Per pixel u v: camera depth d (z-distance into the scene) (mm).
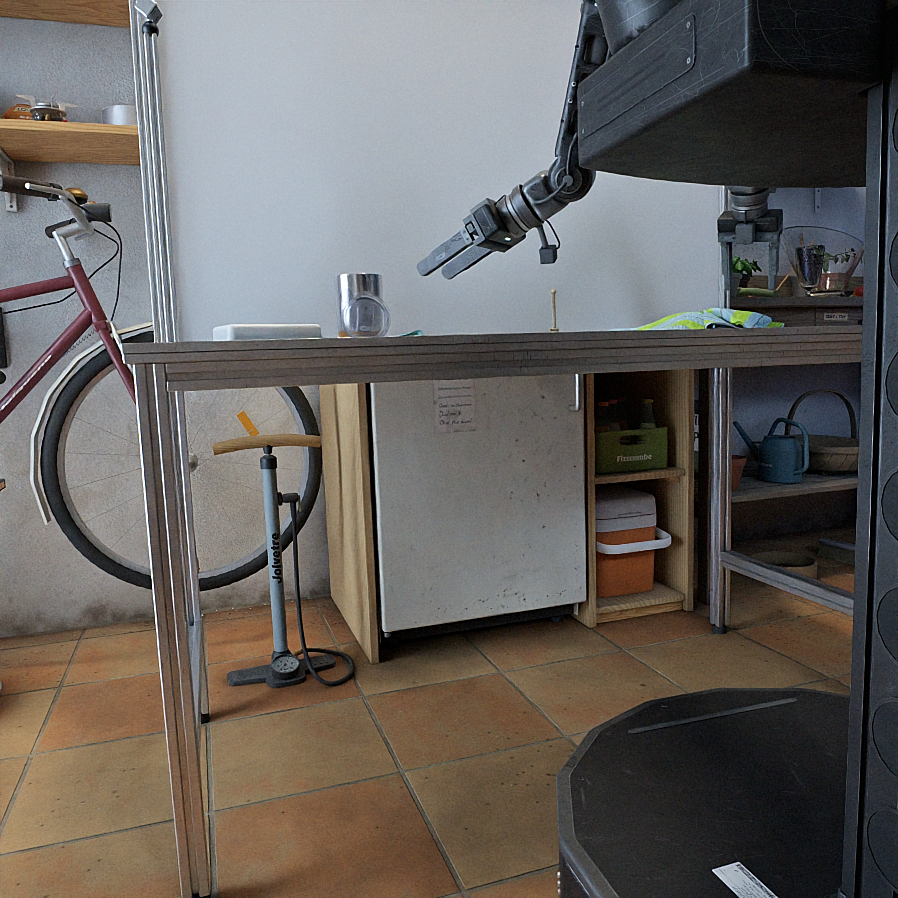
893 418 536
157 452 919
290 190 1504
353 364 974
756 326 1436
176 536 928
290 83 1482
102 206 1705
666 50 572
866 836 583
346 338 957
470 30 1583
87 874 1067
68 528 1750
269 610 2211
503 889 1013
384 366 996
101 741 1456
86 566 2106
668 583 2152
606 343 1074
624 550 1994
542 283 1695
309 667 1684
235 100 1454
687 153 691
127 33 1996
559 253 1700
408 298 1603
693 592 2239
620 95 642
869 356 552
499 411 1822
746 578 2357
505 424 1830
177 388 910
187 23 1413
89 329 2045
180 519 1462
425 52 1559
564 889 728
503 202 1135
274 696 1633
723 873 667
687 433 2017
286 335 1216
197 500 2186
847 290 2840
